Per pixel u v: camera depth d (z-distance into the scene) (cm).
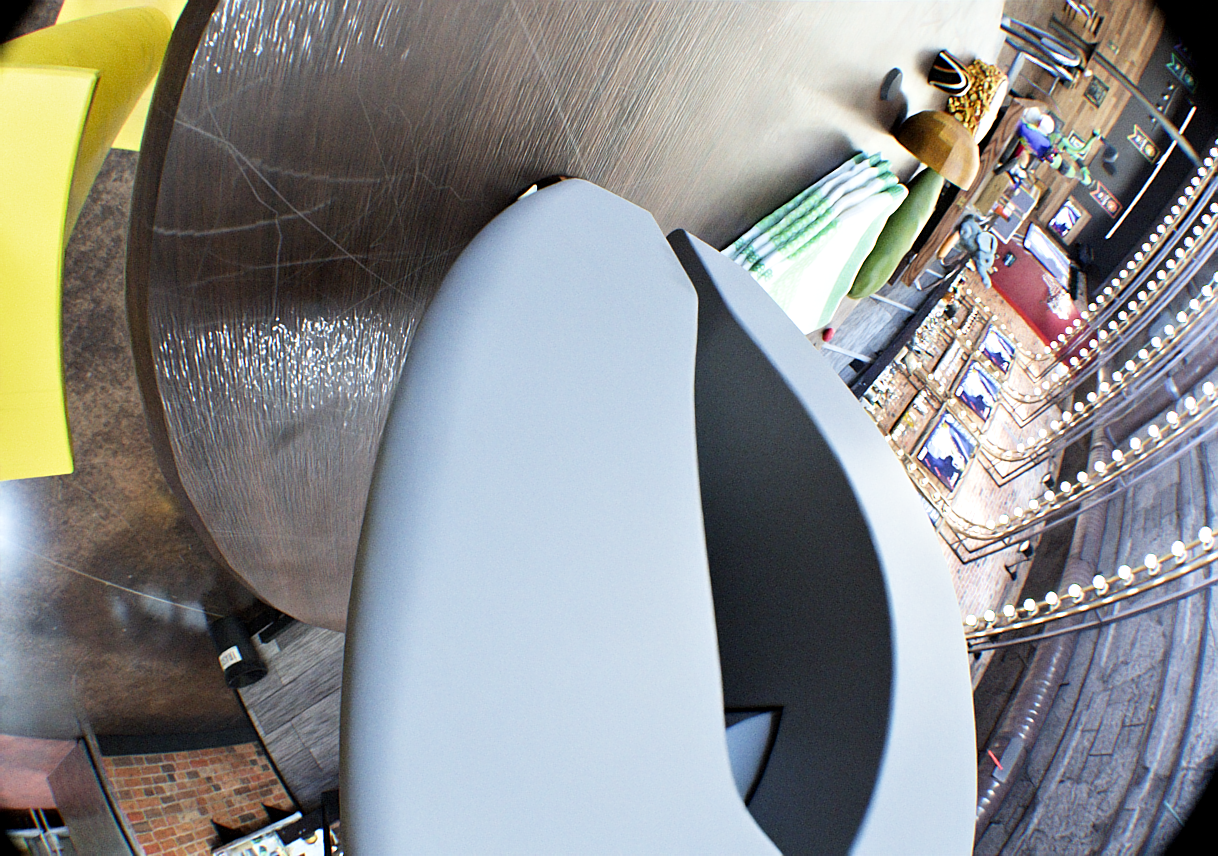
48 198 5.4
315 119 5.1
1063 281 697.7
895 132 19.7
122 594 100.7
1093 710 205.6
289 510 11.5
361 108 5.5
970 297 749.5
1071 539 435.7
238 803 201.3
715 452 5.4
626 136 9.7
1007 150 91.4
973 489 571.7
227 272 5.8
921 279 328.5
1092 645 269.4
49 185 5.2
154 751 160.1
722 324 5.1
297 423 9.6
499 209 9.2
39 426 8.9
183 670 158.5
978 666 442.3
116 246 50.3
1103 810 107.7
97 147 11.5
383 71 5.2
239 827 181.9
